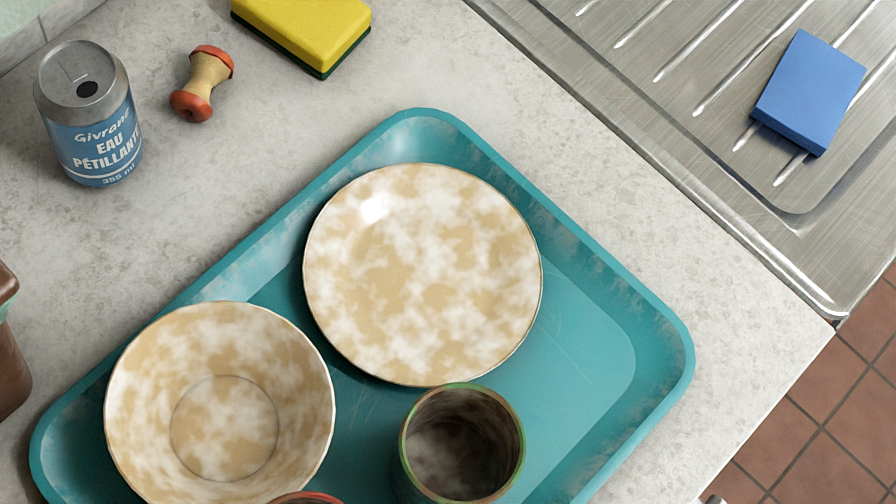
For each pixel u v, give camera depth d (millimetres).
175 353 780
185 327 774
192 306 767
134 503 776
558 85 950
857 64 983
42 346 816
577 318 865
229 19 939
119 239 854
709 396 858
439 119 902
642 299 863
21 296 828
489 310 851
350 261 855
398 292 850
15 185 862
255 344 789
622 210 911
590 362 853
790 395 1861
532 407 834
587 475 808
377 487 799
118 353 800
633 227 906
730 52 991
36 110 888
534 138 927
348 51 932
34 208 856
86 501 767
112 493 777
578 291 874
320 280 838
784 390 867
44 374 808
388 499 797
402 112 900
